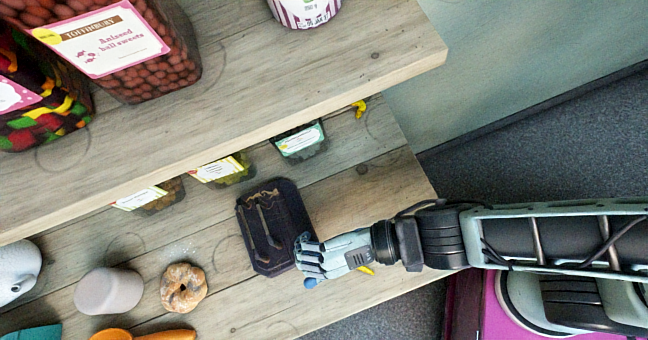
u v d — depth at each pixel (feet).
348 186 2.308
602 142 5.060
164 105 1.366
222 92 1.347
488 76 3.743
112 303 2.046
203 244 2.323
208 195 2.440
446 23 2.699
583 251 1.192
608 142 5.048
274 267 2.123
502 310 2.732
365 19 1.362
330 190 2.318
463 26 2.812
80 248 2.448
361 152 2.377
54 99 1.225
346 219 2.234
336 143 2.430
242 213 2.073
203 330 2.133
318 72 1.312
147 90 1.312
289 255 2.135
